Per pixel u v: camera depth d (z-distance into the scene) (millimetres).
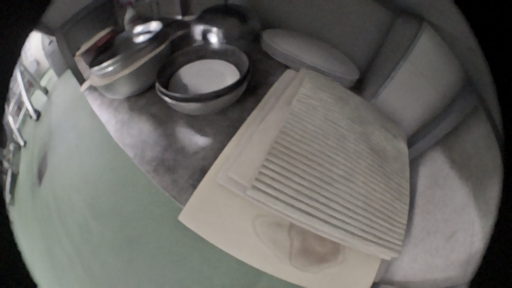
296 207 203
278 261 203
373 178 229
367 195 215
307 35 478
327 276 192
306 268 199
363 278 185
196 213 224
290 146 239
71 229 261
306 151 238
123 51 304
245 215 230
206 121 320
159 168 267
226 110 337
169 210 377
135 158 269
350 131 269
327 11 376
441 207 151
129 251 303
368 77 414
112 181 382
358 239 182
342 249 213
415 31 127
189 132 305
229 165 247
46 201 247
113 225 324
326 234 211
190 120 318
